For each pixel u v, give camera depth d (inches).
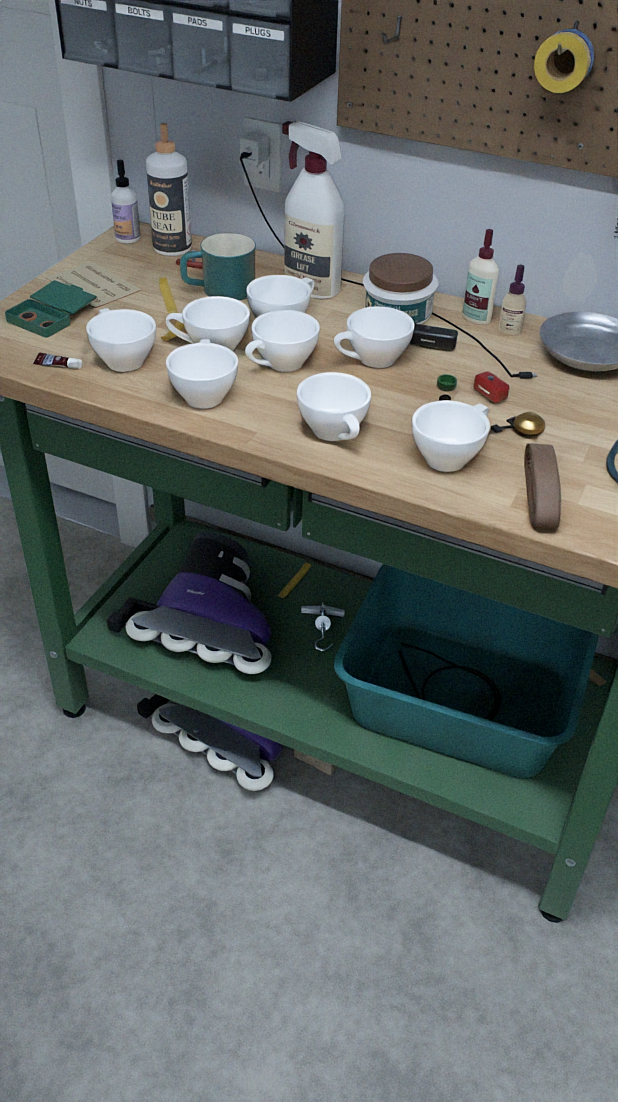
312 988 66.46
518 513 50.17
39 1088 61.57
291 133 61.17
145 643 77.24
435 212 65.14
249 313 59.89
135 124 70.83
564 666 75.10
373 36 59.33
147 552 85.77
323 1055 63.35
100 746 80.57
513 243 64.12
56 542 71.34
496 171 61.88
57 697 81.40
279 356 57.95
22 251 87.44
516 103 58.09
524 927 70.00
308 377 54.63
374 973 67.31
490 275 62.00
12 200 84.54
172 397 57.20
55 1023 64.44
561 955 68.58
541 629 74.82
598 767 58.97
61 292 64.16
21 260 88.11
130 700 84.16
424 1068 62.93
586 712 73.23
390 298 62.02
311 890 71.66
